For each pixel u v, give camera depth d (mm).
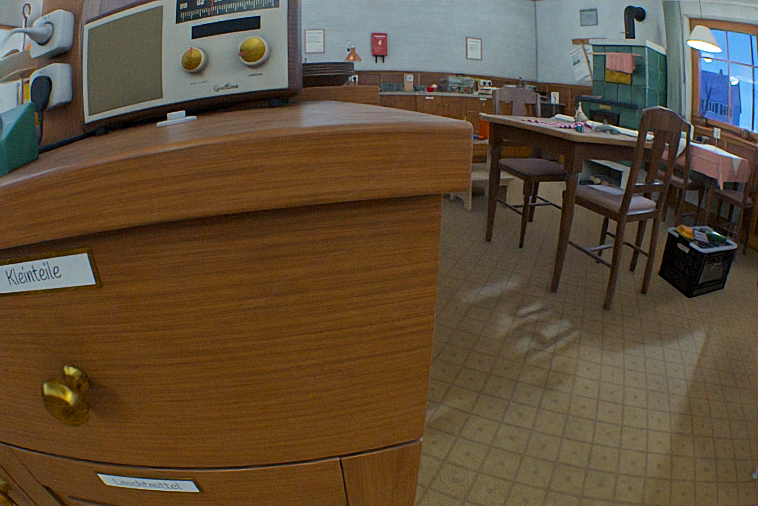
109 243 141
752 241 2016
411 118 154
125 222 123
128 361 164
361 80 4407
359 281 182
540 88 4936
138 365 166
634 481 680
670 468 670
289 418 204
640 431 840
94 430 173
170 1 287
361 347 197
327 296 180
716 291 1511
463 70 4672
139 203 122
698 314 1347
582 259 1992
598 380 1094
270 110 284
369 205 169
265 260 165
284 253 167
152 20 290
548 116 4543
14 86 2485
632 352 1198
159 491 207
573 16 3842
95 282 144
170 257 152
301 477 230
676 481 619
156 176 121
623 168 3007
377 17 4140
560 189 3458
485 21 4463
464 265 1965
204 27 308
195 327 168
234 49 324
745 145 1957
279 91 352
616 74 2991
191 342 170
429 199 175
